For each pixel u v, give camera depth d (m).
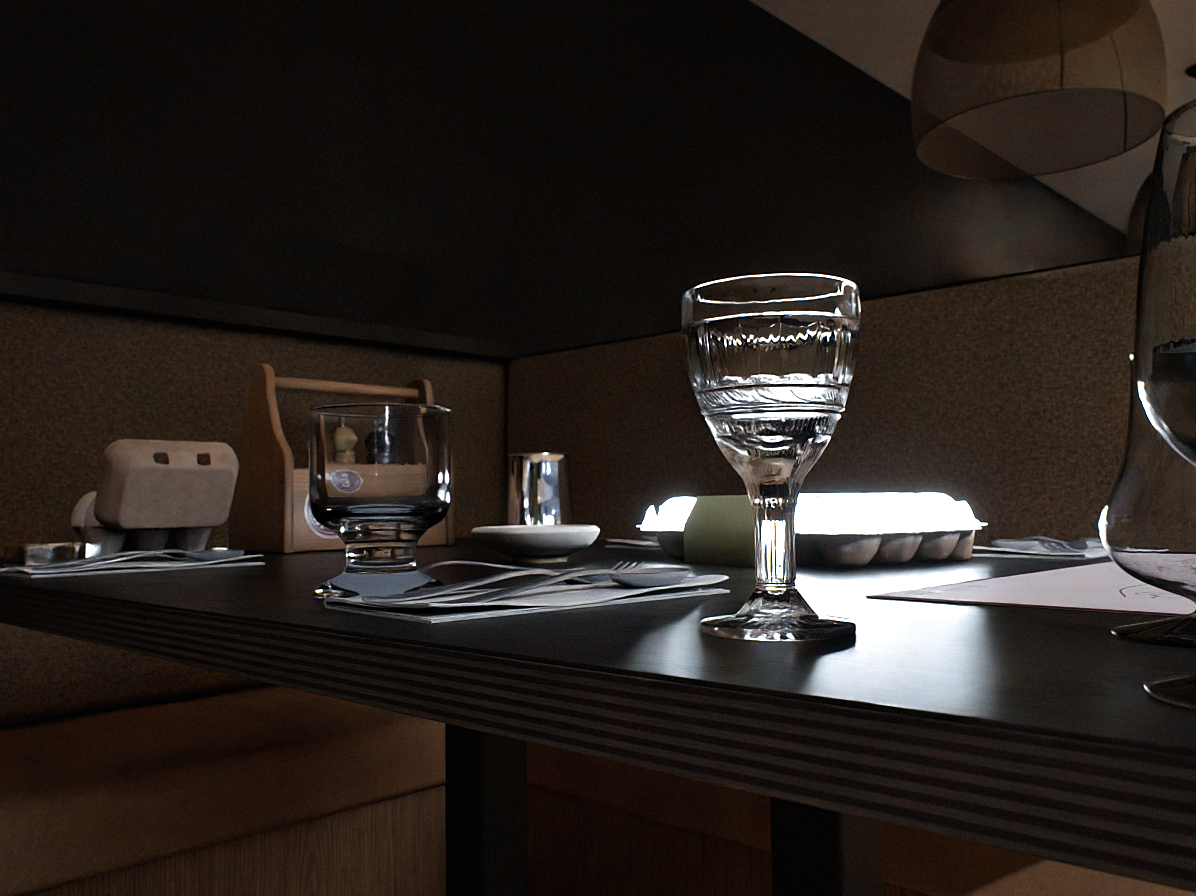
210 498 1.127
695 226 3.259
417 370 2.285
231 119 2.097
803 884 0.738
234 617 0.497
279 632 0.466
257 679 0.479
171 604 0.560
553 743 0.338
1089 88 2.358
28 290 1.663
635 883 1.541
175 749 1.485
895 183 4.324
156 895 1.370
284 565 0.933
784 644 0.369
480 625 0.441
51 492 1.702
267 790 1.462
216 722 1.672
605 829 1.588
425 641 0.391
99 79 1.905
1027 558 0.881
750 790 0.283
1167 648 0.346
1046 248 5.659
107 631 0.607
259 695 1.907
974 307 1.655
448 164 2.518
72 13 1.875
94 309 1.777
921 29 3.799
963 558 0.856
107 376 1.783
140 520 1.084
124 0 1.947
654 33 3.153
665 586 0.550
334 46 2.290
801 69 3.798
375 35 2.375
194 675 1.874
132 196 1.939
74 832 1.270
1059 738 0.226
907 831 1.207
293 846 1.522
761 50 3.601
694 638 0.388
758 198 3.538
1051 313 1.568
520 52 2.721
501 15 2.676
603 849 1.589
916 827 0.249
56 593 0.670
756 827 1.356
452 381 2.355
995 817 0.235
